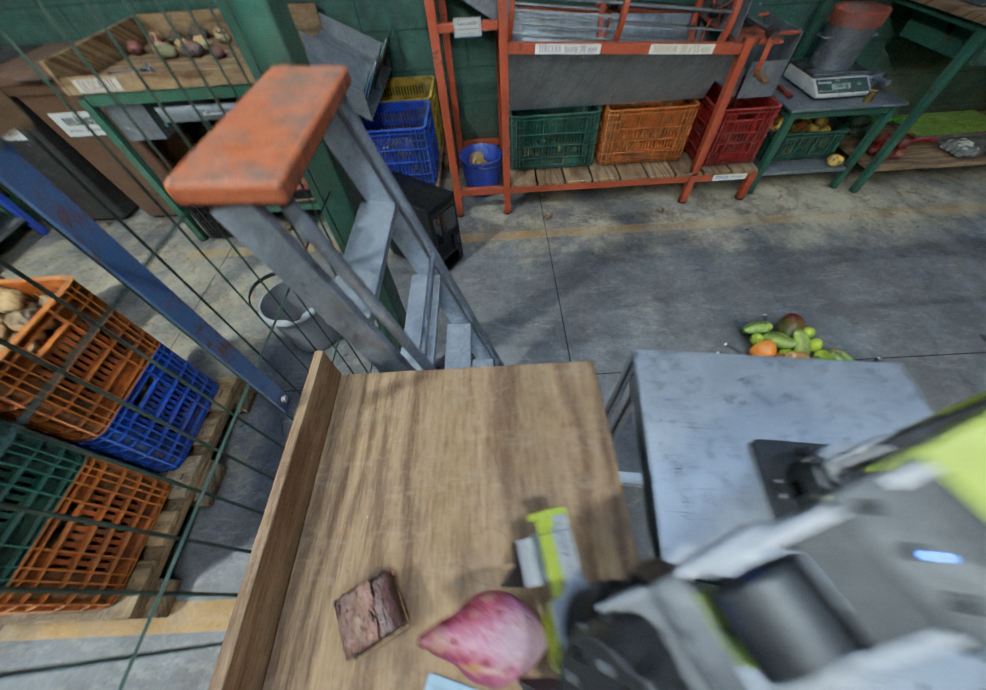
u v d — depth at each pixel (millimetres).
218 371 1697
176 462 1269
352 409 622
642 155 2217
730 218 2200
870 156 2249
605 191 2427
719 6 1782
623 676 179
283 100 524
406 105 2037
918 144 2307
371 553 492
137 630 1129
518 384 637
